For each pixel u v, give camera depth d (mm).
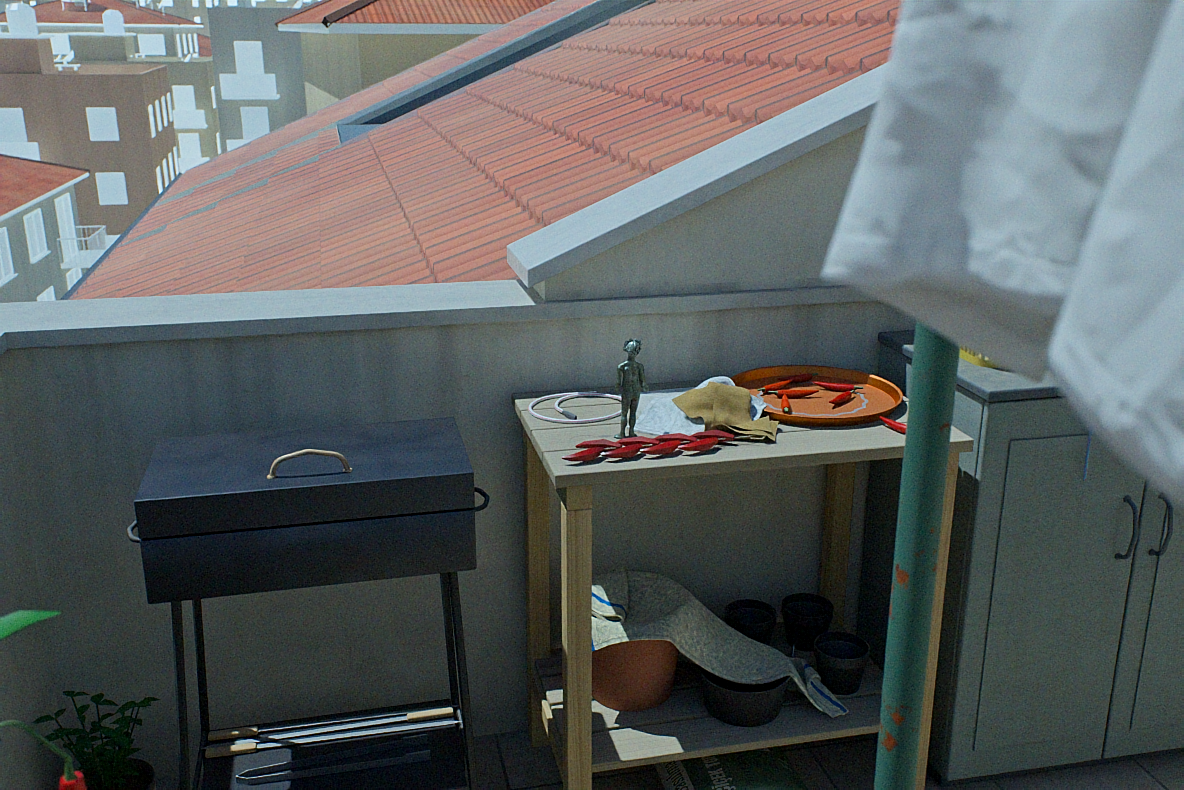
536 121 4839
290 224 5057
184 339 2095
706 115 3627
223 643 2296
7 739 1933
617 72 5164
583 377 2295
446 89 8863
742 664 2209
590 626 1950
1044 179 439
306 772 2032
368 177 5512
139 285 5215
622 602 2243
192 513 1747
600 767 2056
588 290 2243
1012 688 2224
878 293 550
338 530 1808
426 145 5553
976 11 464
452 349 2215
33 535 2143
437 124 5989
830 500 2456
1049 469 2085
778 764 2310
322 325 2123
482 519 2341
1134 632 2254
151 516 1735
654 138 3520
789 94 3324
